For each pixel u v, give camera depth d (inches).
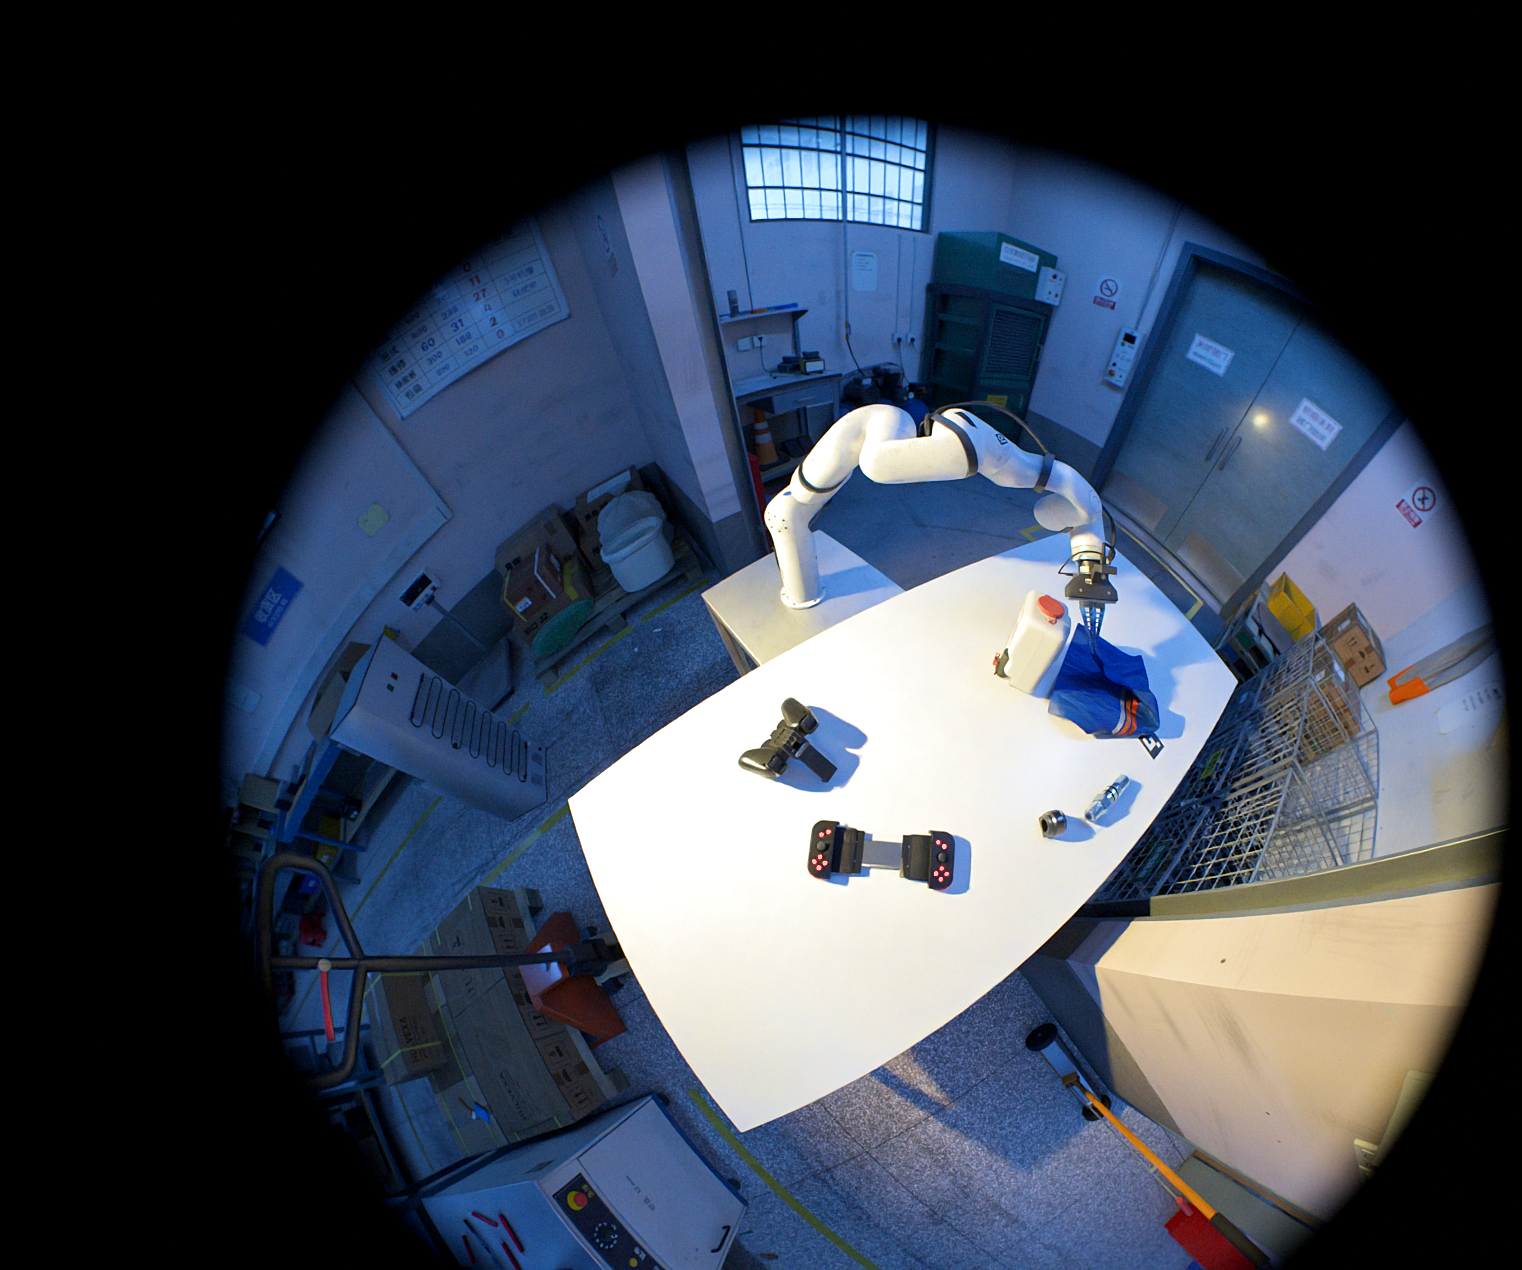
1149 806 24.98
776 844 24.24
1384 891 5.80
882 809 25.08
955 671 28.86
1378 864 6.18
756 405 60.50
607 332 29.72
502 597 46.94
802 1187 32.94
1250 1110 9.73
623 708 60.52
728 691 28.25
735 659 48.00
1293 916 10.05
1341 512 25.26
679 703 60.59
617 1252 10.57
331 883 7.20
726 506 49.96
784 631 34.78
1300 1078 6.17
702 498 47.43
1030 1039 41.01
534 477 46.51
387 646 20.06
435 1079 21.31
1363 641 28.54
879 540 75.27
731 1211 25.31
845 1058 19.34
